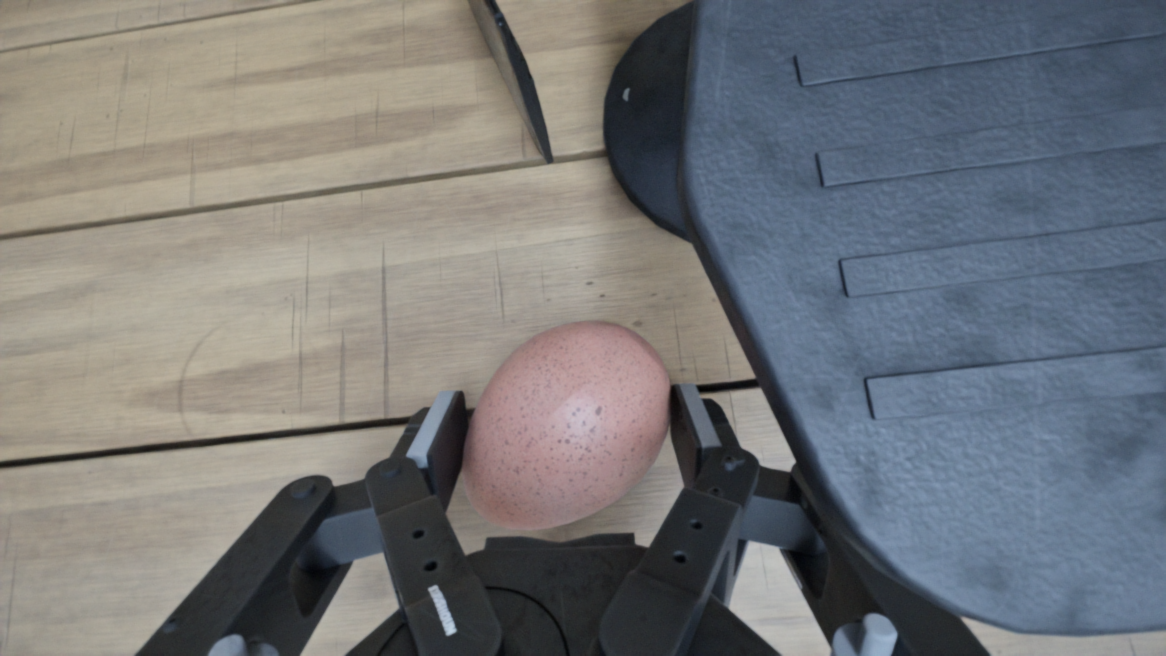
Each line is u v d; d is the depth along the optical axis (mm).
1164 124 75
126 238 232
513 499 147
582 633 84
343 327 214
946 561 67
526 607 89
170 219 232
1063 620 64
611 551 100
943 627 83
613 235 212
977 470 69
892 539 68
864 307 74
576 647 82
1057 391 69
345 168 230
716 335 200
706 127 82
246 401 211
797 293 76
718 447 131
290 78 243
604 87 227
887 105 81
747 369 196
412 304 213
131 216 236
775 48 84
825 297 75
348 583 192
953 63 80
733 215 79
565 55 232
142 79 250
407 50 240
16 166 246
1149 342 70
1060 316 72
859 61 82
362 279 218
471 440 155
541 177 221
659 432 152
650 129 205
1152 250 72
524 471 142
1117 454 68
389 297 215
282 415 208
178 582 198
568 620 86
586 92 227
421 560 91
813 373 73
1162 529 65
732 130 82
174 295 224
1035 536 66
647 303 205
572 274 210
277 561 98
